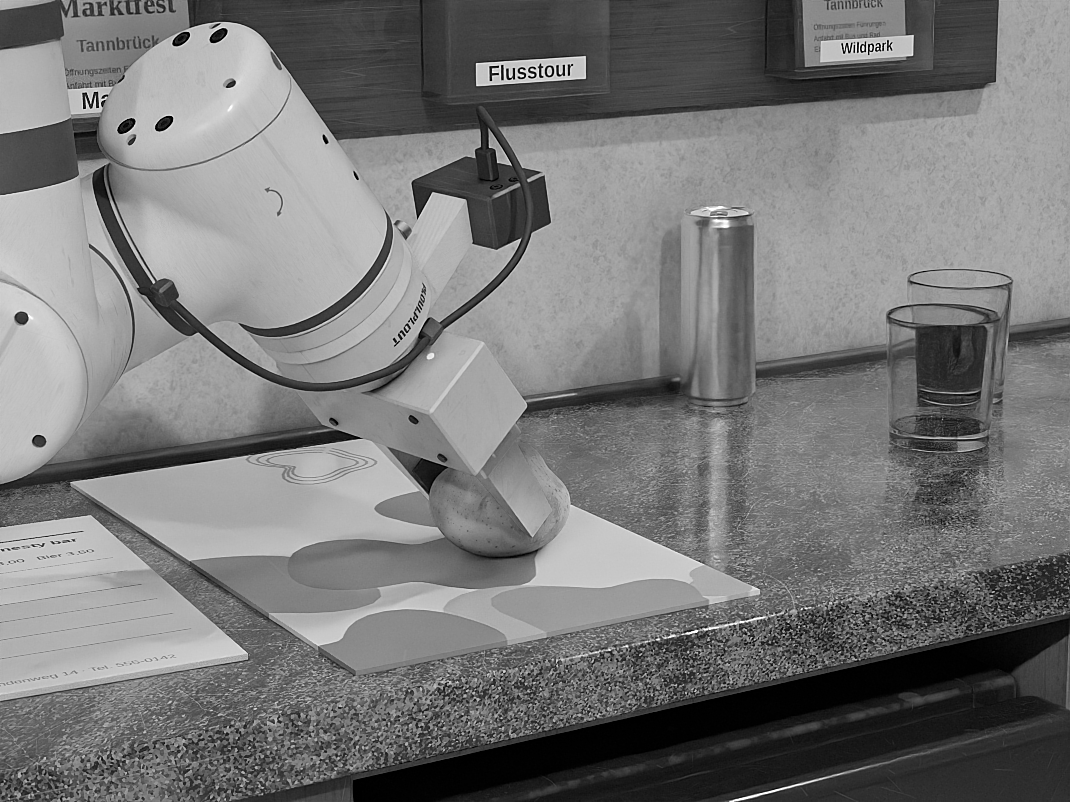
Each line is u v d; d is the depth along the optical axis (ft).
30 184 3.491
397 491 5.130
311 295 4.036
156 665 4.056
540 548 4.709
